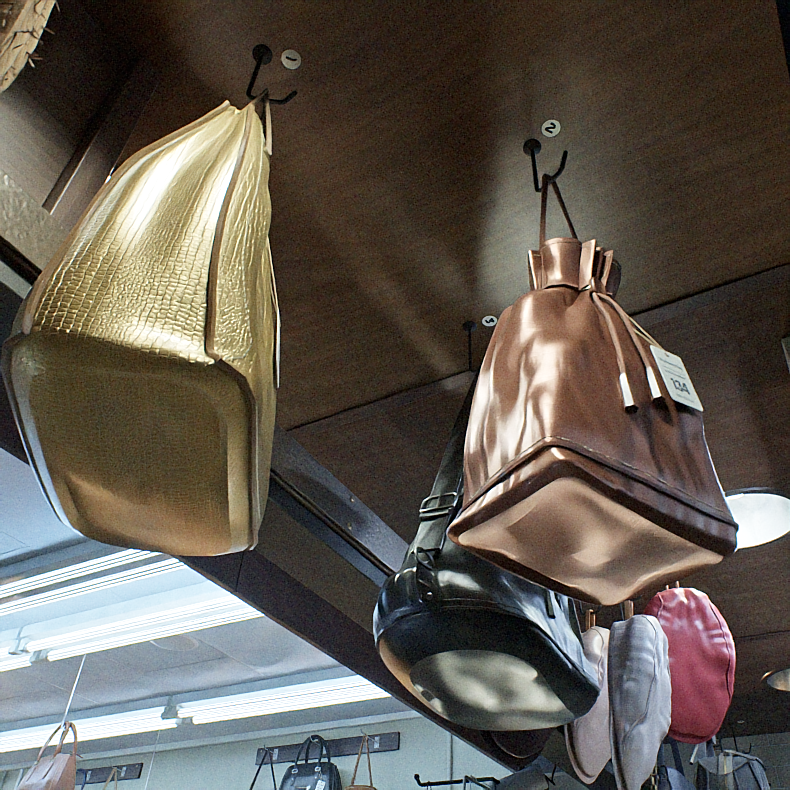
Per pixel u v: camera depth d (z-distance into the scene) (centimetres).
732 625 183.2
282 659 275.0
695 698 130.7
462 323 109.6
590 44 77.9
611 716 105.8
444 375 118.5
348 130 86.8
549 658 67.8
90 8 77.7
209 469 44.2
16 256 57.4
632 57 78.7
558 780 268.8
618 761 104.6
